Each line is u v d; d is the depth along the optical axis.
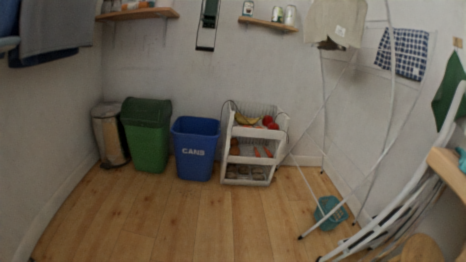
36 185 0.446
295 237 0.737
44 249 0.326
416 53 0.417
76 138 0.816
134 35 0.918
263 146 1.207
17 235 0.210
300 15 0.879
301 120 1.197
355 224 0.773
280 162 1.235
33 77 0.410
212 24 0.912
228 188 1.055
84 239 0.508
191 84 1.078
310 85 1.083
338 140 1.203
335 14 0.475
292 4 0.849
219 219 0.827
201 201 0.927
